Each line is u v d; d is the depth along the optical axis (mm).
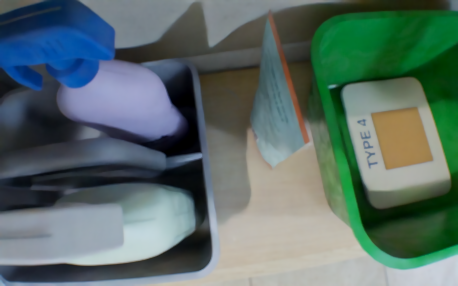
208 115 397
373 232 302
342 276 389
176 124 300
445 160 368
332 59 336
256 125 324
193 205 273
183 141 349
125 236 161
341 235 349
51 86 298
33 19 121
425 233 262
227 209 362
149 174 331
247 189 368
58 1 125
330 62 342
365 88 388
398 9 340
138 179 363
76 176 271
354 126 373
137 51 361
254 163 377
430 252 214
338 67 358
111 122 217
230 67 421
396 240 263
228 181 372
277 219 357
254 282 391
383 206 344
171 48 367
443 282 378
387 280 385
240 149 383
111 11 277
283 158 291
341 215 287
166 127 287
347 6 327
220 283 392
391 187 350
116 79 192
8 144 298
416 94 384
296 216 357
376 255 214
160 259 298
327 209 359
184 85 344
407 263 211
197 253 305
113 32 157
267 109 260
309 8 324
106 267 286
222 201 365
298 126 195
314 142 369
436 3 328
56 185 315
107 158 191
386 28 291
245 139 386
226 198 366
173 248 342
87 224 108
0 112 291
